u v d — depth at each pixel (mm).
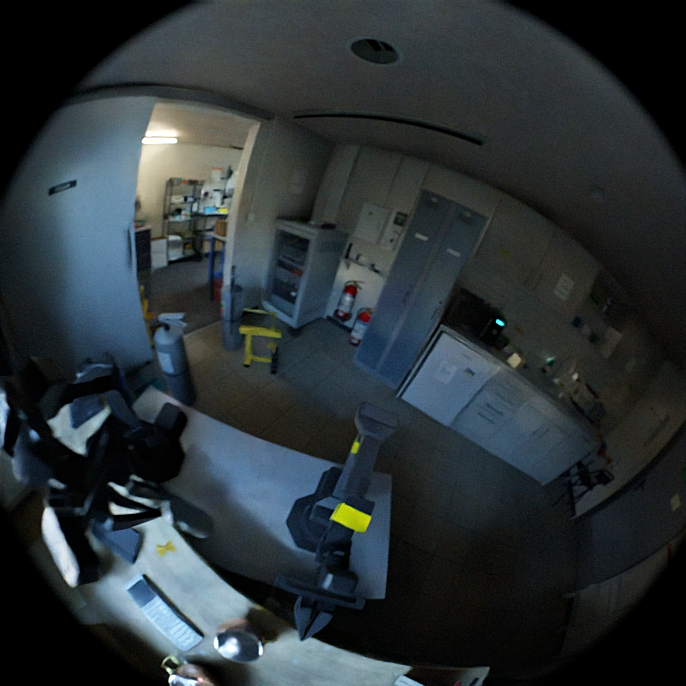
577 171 410
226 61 276
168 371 1108
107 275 804
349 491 372
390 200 1918
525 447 1623
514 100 283
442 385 1846
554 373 1648
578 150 284
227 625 128
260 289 2442
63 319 563
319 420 1692
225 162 2745
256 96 748
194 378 1553
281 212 2005
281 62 380
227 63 295
